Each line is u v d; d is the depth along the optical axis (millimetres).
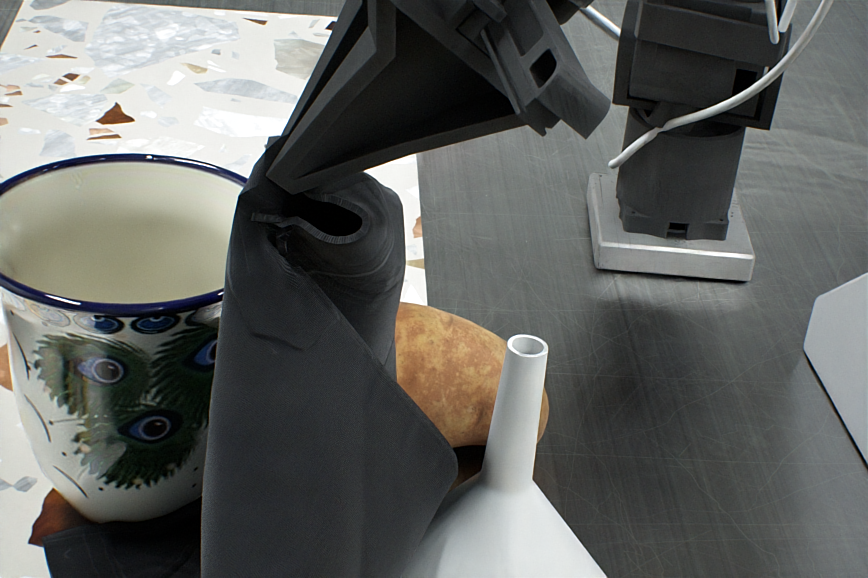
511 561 533
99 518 600
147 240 620
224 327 475
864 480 690
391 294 502
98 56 999
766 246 865
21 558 598
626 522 650
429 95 447
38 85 955
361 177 475
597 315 788
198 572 592
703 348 770
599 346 763
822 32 1154
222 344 475
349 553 493
